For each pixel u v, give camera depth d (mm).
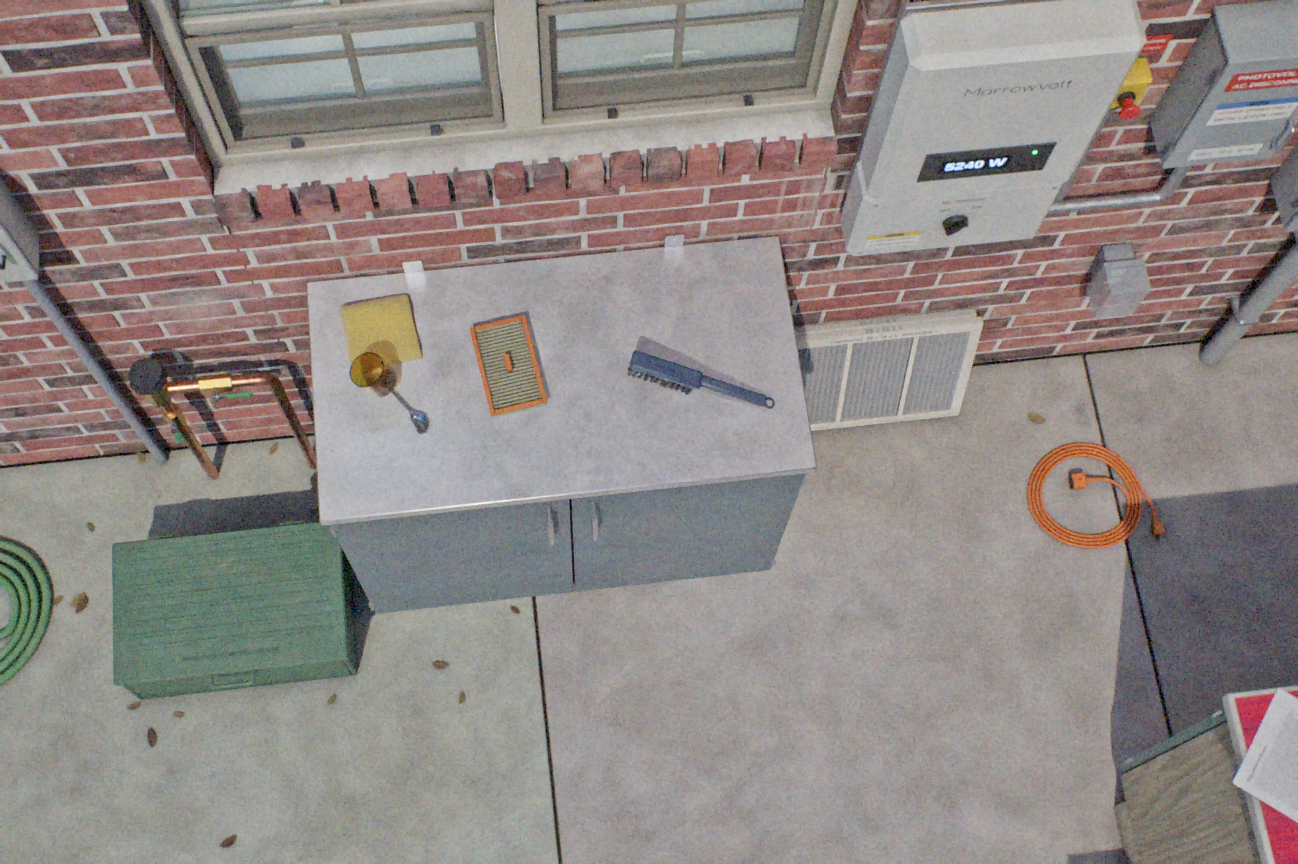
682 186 3322
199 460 4153
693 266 3544
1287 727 3223
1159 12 2929
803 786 4057
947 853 4009
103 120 2850
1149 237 3819
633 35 2938
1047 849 4017
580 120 3165
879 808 4042
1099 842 4025
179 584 3974
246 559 3999
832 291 3900
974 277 3918
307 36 2815
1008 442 4381
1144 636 4206
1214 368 4468
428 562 3737
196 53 2822
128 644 3921
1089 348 4451
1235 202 3703
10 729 4065
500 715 4103
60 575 4202
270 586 3977
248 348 3796
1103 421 4408
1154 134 3270
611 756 4072
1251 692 3249
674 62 3036
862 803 4046
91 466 4305
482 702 4113
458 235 3403
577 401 3431
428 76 2982
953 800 4053
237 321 3658
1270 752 3205
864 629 4197
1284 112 3089
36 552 4222
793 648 4176
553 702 4115
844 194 3437
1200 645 4201
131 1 2578
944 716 4124
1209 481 4355
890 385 4253
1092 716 4132
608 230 3467
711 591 4223
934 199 3172
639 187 3304
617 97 3184
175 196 3117
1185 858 3612
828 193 3430
